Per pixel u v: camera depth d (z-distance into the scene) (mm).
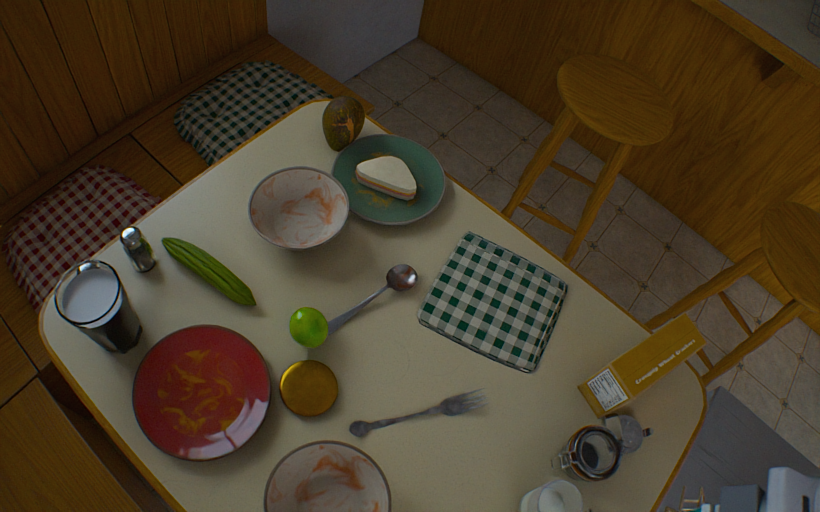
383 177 894
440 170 945
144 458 666
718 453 950
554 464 736
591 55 1402
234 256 833
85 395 693
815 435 1599
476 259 882
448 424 748
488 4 1938
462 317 828
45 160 1172
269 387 720
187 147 1292
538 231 1860
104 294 646
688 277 1853
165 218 850
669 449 764
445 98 2125
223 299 796
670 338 734
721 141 1650
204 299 791
